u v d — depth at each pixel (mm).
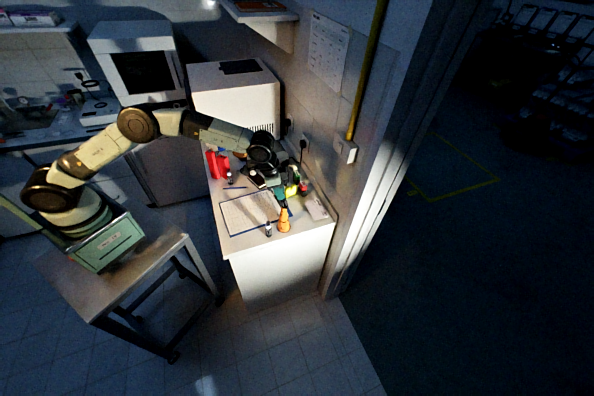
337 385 1428
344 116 895
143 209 1152
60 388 1384
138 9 1716
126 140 638
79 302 854
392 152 778
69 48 1733
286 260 1281
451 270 1968
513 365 1536
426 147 3175
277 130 1573
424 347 1581
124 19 1726
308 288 1730
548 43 3679
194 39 1953
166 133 641
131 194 2072
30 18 1471
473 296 1826
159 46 1482
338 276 1479
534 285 1907
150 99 1670
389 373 1478
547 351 1599
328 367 1487
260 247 1092
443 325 1677
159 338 1562
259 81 1350
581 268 2029
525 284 1910
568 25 3455
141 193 2101
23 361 1465
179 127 638
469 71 4396
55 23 1530
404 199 2505
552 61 3479
